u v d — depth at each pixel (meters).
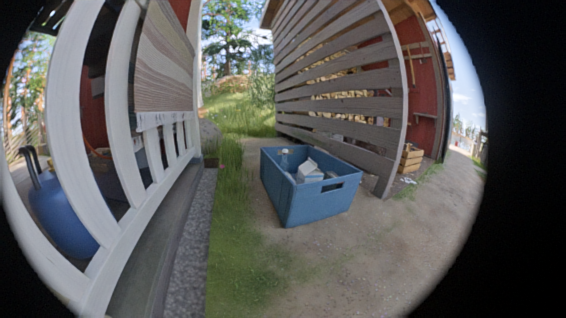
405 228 0.196
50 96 0.054
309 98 1.300
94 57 0.299
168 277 0.237
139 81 0.247
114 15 0.174
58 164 0.080
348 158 0.671
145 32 0.206
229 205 0.542
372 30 0.287
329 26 0.563
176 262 0.315
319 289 0.152
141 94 0.266
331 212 0.401
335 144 0.792
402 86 0.267
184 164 0.729
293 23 0.982
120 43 0.180
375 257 0.171
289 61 1.301
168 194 0.597
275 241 0.346
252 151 1.323
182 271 0.283
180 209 0.501
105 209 0.169
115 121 0.231
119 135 0.248
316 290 0.152
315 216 0.393
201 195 0.763
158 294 0.150
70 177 0.101
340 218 0.391
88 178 0.144
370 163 0.503
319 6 0.538
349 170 0.436
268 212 0.491
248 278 0.222
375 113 0.454
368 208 0.394
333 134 1.097
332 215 0.408
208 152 1.255
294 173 0.807
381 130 0.429
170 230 0.374
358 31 0.373
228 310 0.127
